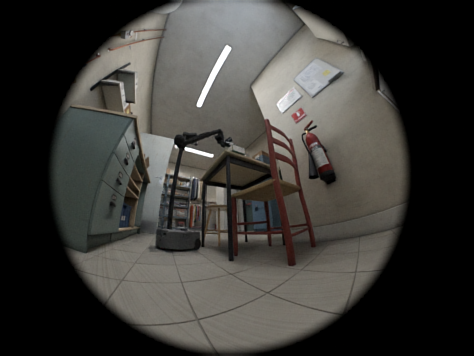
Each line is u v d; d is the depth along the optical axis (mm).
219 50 1391
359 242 328
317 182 765
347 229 475
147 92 1733
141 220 1516
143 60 999
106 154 430
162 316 108
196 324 106
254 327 99
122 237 738
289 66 1128
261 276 325
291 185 663
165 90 2002
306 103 916
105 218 412
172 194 1083
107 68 499
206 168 5506
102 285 117
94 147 393
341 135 616
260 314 133
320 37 578
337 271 202
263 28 989
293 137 1042
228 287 264
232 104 2540
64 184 238
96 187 354
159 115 2602
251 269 406
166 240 688
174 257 550
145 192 1569
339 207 573
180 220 4090
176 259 518
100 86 542
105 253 309
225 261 542
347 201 532
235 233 710
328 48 577
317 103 804
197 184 4526
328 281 176
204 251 781
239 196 794
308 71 855
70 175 271
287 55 1157
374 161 396
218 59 1551
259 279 303
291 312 118
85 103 456
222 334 86
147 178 1502
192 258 575
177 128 3126
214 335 83
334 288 138
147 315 97
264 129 3320
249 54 1460
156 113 2524
